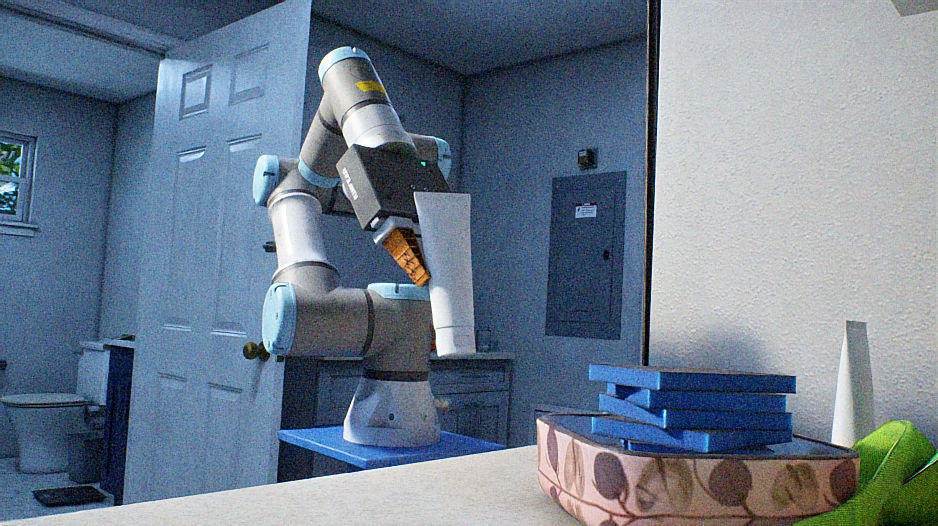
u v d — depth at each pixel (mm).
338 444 929
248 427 2300
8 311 4726
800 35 987
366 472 674
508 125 4030
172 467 2592
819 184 955
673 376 509
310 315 903
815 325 943
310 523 502
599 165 3625
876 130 914
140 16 2857
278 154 2324
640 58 3526
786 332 966
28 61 4377
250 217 2405
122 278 4961
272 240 2303
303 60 2319
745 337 1001
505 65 4050
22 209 4845
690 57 1091
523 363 3821
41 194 4880
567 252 3693
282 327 888
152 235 2846
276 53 2386
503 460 769
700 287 1050
